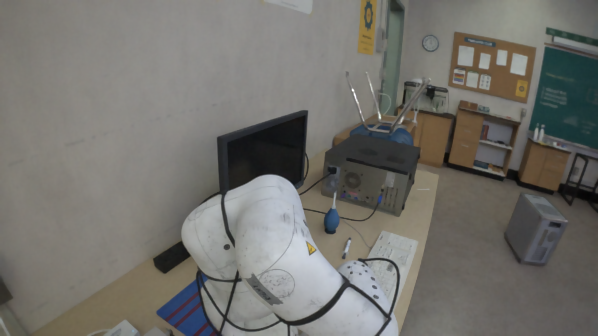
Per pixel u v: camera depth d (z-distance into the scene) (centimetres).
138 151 71.4
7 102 38.3
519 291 160.5
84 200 59.2
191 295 70.4
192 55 79.0
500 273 180.1
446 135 359.5
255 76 108.6
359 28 196.1
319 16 140.1
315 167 159.6
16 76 38.5
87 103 54.7
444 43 349.5
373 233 103.4
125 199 70.6
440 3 330.7
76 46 48.1
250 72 105.3
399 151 129.6
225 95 96.9
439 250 210.0
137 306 64.0
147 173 75.8
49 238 51.6
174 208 88.3
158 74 70.5
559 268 177.7
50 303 52.5
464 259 198.3
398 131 213.0
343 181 122.1
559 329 124.5
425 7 343.3
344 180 121.7
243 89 104.5
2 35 33.8
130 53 60.9
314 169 156.9
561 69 274.2
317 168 158.4
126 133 66.6
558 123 298.1
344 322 27.5
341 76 186.2
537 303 147.6
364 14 199.3
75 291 59.1
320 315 25.8
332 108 185.1
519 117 327.8
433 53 362.6
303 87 144.5
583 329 120.1
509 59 309.0
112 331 52.9
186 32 74.2
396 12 331.6
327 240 98.6
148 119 71.8
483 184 337.0
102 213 64.6
